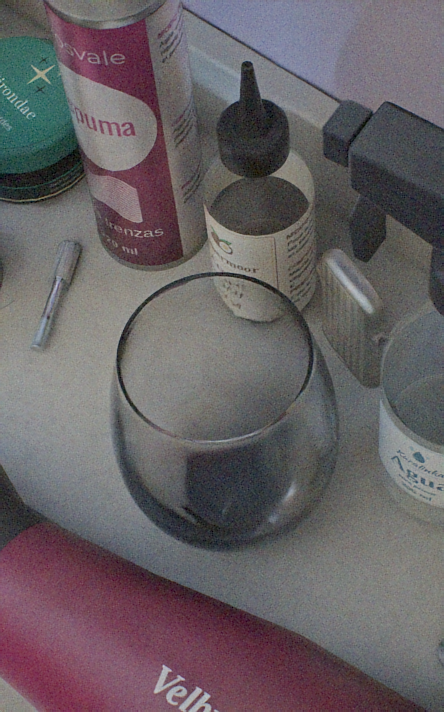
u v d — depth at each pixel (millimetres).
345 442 665
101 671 551
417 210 499
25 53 727
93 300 709
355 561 639
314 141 684
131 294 709
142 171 650
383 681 614
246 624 558
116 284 712
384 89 650
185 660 542
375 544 642
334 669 544
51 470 669
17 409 684
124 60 590
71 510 659
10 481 627
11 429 679
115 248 709
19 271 719
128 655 549
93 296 710
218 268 668
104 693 548
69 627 562
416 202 495
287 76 687
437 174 490
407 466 605
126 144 634
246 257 644
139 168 648
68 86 620
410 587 632
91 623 561
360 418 670
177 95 624
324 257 641
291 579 637
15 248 725
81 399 684
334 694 531
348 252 711
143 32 581
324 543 644
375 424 668
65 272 706
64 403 684
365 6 617
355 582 635
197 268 713
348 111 506
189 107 641
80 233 727
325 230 718
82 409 682
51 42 730
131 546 649
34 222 732
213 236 648
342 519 648
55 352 697
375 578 635
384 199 505
